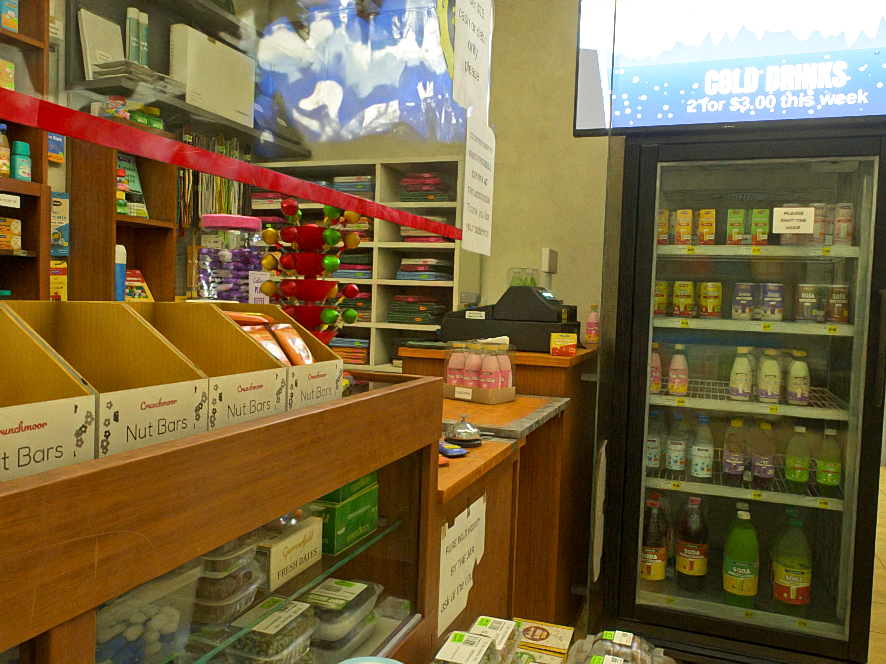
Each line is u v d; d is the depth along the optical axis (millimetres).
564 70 3246
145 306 887
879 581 3122
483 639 1156
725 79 2165
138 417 622
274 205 3438
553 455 2290
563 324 2431
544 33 3273
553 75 3264
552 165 3278
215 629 1014
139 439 624
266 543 903
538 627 1567
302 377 870
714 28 2171
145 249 2914
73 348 763
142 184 2910
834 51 2060
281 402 830
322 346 974
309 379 886
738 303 2287
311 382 891
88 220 2609
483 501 1523
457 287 3121
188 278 3221
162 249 2884
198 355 876
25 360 598
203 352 873
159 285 2894
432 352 2411
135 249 2933
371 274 3305
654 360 2385
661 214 2360
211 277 1207
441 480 1282
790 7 2097
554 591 2302
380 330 3324
